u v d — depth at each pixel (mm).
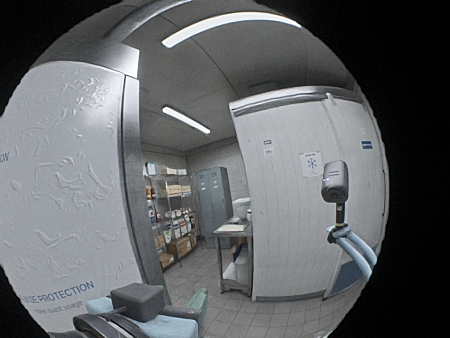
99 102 224
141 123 1879
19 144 81
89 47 146
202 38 576
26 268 67
